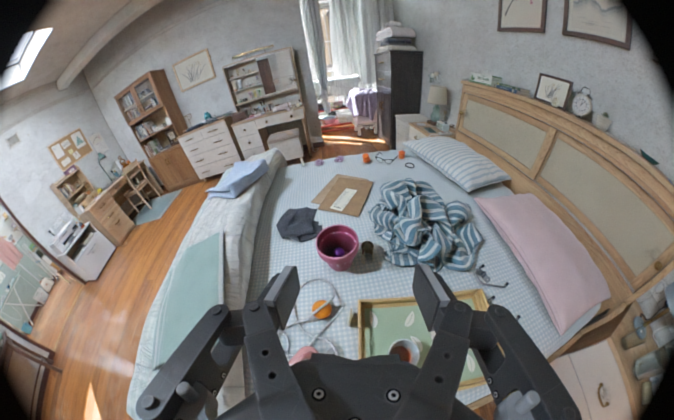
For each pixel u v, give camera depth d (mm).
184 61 1604
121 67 1286
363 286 597
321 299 582
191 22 1271
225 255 592
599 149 301
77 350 684
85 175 1463
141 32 1085
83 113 1235
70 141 1115
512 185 861
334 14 2245
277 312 86
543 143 585
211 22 1355
